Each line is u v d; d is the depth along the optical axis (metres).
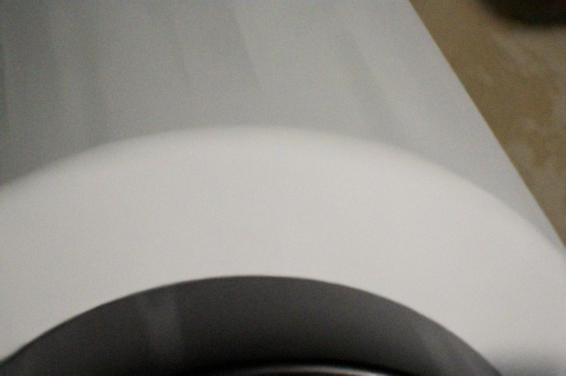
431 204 0.106
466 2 0.509
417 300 0.106
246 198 0.103
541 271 0.109
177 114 0.105
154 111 0.106
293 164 0.103
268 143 0.103
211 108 0.106
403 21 0.148
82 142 0.103
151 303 0.099
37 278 0.101
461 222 0.107
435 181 0.106
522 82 0.506
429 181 0.106
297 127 0.104
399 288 0.105
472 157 0.115
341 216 0.104
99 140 0.103
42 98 0.112
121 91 0.110
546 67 0.503
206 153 0.102
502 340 0.109
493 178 0.113
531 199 0.122
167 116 0.105
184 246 0.102
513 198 0.113
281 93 0.110
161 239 0.102
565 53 0.500
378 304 0.102
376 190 0.105
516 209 0.110
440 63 0.145
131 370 0.092
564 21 0.499
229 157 0.102
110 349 0.095
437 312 0.106
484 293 0.108
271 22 0.124
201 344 0.093
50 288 0.101
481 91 0.511
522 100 0.507
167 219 0.102
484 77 0.510
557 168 0.505
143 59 0.114
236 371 0.090
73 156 0.102
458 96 0.135
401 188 0.105
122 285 0.102
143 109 0.106
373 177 0.105
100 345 0.096
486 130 0.133
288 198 0.103
